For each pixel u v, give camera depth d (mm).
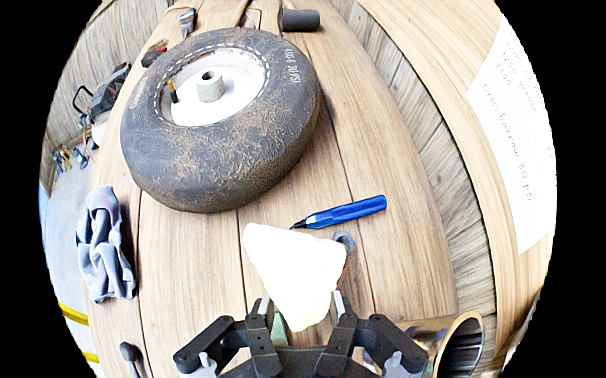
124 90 388
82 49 600
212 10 567
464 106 237
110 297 218
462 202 282
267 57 317
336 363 84
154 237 273
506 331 129
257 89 325
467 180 268
